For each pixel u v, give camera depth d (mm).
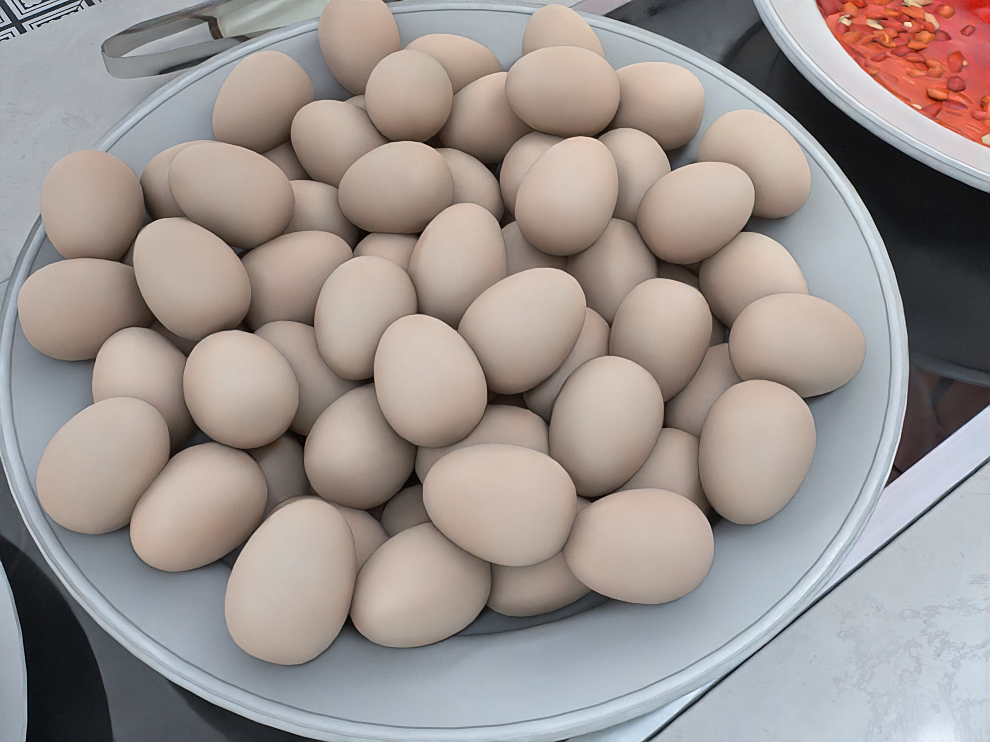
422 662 354
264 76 472
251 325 431
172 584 368
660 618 361
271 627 324
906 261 539
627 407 371
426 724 334
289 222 452
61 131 593
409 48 500
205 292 390
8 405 402
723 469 367
